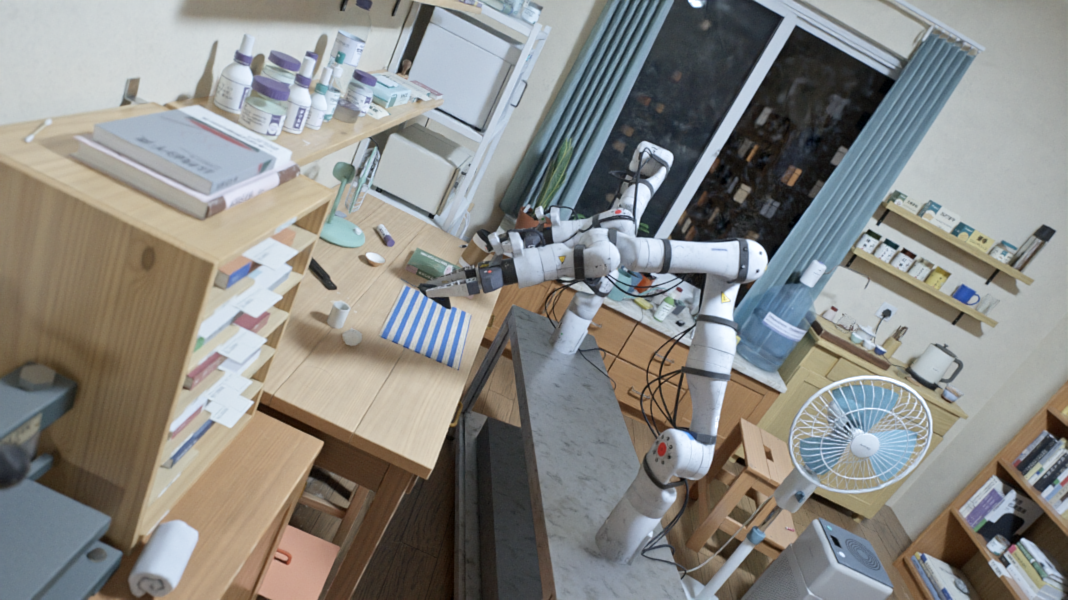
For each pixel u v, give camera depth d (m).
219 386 0.930
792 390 3.269
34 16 0.712
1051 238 3.253
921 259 3.278
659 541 1.557
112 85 0.892
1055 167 3.126
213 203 0.734
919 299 3.442
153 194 0.729
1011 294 3.380
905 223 3.303
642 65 3.102
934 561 3.176
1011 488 3.014
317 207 0.933
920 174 3.207
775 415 3.330
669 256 1.306
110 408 0.757
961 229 3.188
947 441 3.735
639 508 1.368
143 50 0.921
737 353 3.286
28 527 0.669
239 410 1.012
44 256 0.690
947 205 3.248
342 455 1.270
